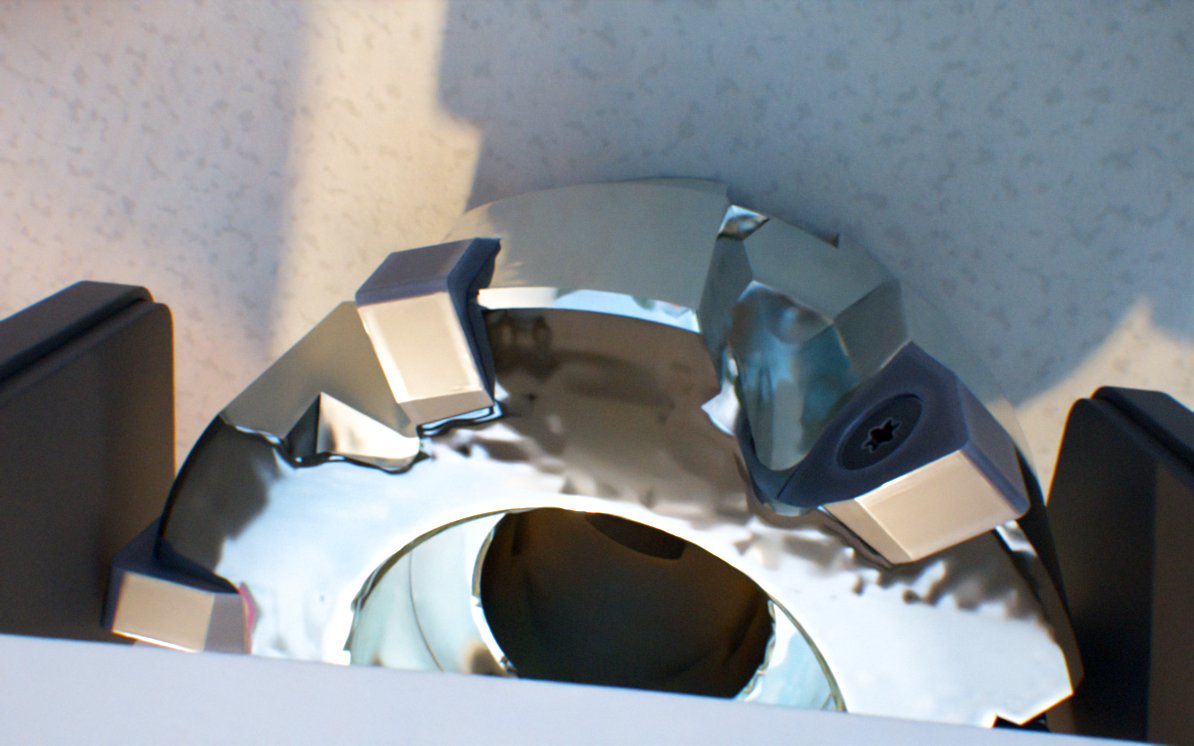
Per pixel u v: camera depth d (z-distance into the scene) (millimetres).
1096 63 108
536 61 119
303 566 90
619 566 132
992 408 90
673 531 81
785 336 100
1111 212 114
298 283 137
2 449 76
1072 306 119
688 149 120
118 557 92
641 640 122
